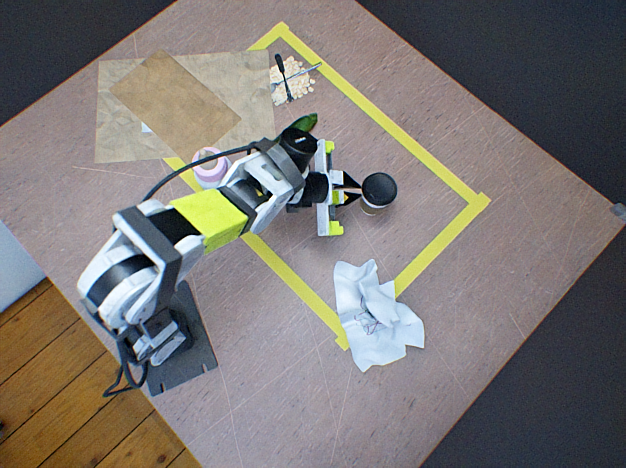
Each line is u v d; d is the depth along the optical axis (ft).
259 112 2.794
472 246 2.552
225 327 2.412
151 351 1.868
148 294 1.334
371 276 2.349
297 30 3.007
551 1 2.035
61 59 2.742
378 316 2.269
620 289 2.013
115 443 4.869
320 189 2.030
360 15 3.044
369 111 2.819
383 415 2.280
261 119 2.788
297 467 2.209
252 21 3.028
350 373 2.341
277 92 2.824
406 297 2.463
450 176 2.683
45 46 2.601
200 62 2.923
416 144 2.748
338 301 2.451
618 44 1.950
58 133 2.768
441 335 2.401
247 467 2.208
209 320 2.423
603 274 2.276
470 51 2.607
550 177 2.682
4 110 2.713
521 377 2.088
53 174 2.684
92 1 2.612
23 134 2.764
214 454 2.226
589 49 2.061
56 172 2.688
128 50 2.954
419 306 2.448
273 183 1.753
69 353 5.153
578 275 2.502
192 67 2.912
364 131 2.776
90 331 5.228
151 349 1.938
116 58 2.935
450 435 2.202
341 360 2.361
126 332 1.430
